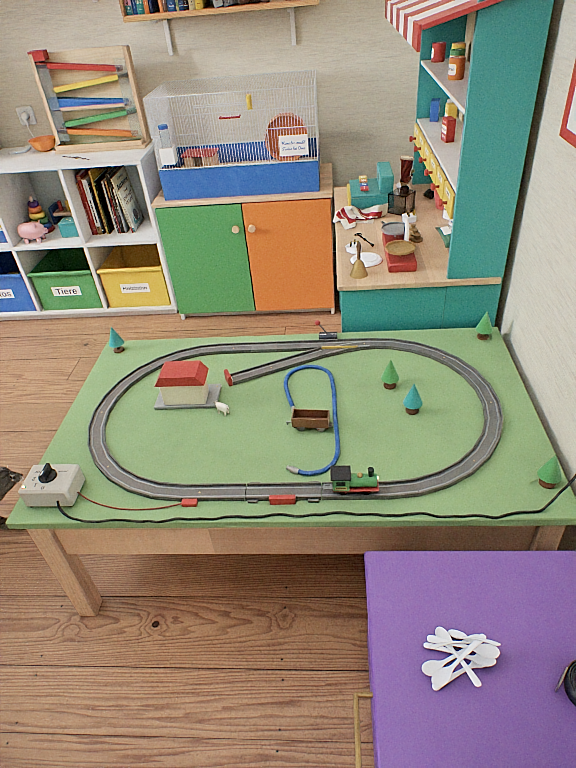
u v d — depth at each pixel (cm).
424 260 178.8
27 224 263.2
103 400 158.2
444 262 176.6
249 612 152.8
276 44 241.7
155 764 125.3
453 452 132.3
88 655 146.6
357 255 170.1
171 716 133.1
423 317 176.5
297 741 126.8
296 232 247.6
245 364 167.9
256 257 256.4
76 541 135.3
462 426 139.2
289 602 154.2
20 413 231.5
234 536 130.8
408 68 245.0
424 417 142.9
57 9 237.5
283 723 130.0
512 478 124.6
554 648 97.8
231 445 140.2
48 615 156.8
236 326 273.4
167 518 123.2
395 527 125.5
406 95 251.8
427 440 136.2
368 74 247.2
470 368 156.8
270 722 130.3
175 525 123.1
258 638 146.7
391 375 149.9
